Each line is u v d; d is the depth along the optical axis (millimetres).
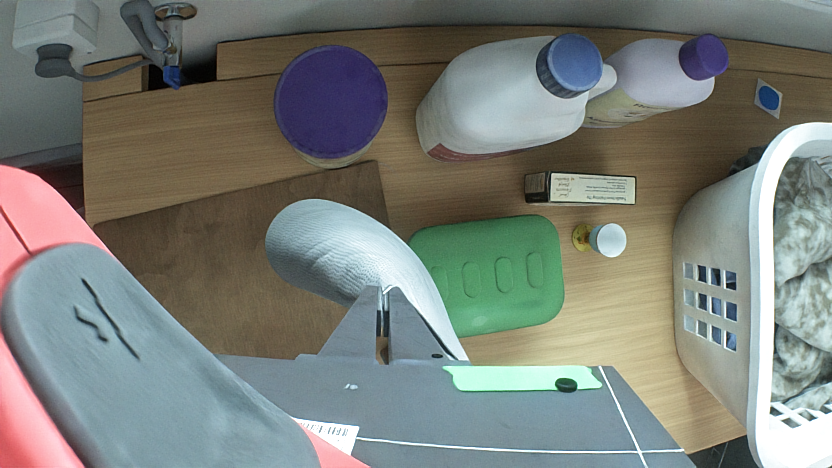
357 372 151
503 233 631
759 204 493
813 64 809
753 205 502
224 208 659
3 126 823
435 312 348
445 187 705
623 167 744
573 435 125
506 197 718
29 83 636
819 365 657
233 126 660
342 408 132
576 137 732
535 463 114
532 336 727
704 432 779
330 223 391
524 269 640
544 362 730
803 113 804
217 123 656
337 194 680
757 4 616
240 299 664
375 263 299
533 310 638
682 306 729
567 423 130
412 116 696
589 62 426
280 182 670
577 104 472
